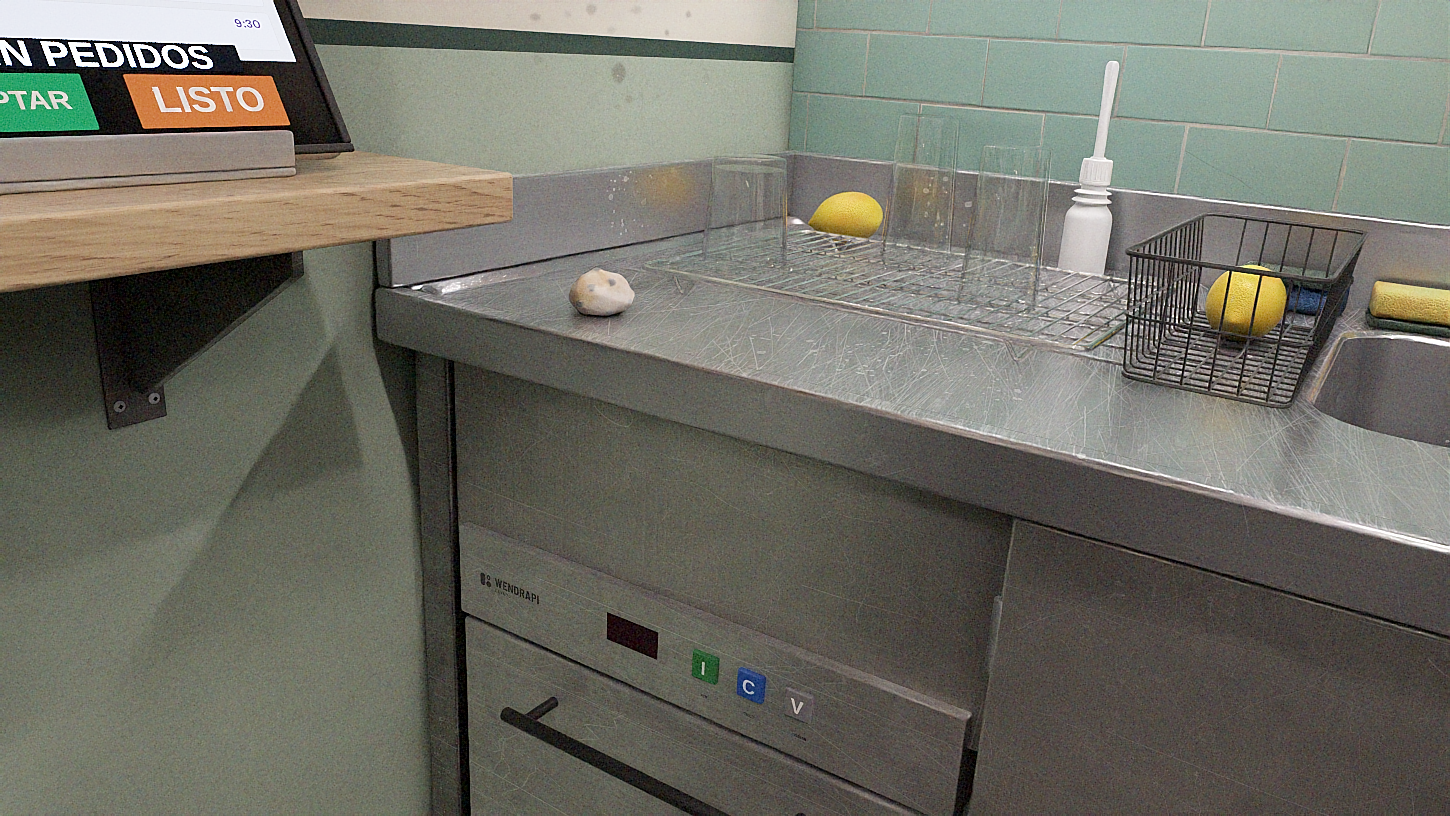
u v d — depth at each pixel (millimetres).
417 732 1040
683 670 818
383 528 947
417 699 1030
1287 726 566
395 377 921
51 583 712
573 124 1037
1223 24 1076
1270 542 538
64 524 711
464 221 627
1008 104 1212
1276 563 539
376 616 963
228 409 794
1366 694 541
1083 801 643
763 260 1006
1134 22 1121
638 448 803
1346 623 538
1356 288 1049
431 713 1018
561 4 988
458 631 975
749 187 1279
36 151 483
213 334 652
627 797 888
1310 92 1049
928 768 716
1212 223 1107
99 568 738
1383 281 1035
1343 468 611
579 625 870
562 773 926
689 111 1187
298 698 909
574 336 765
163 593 782
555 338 773
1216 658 579
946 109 1253
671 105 1158
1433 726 527
